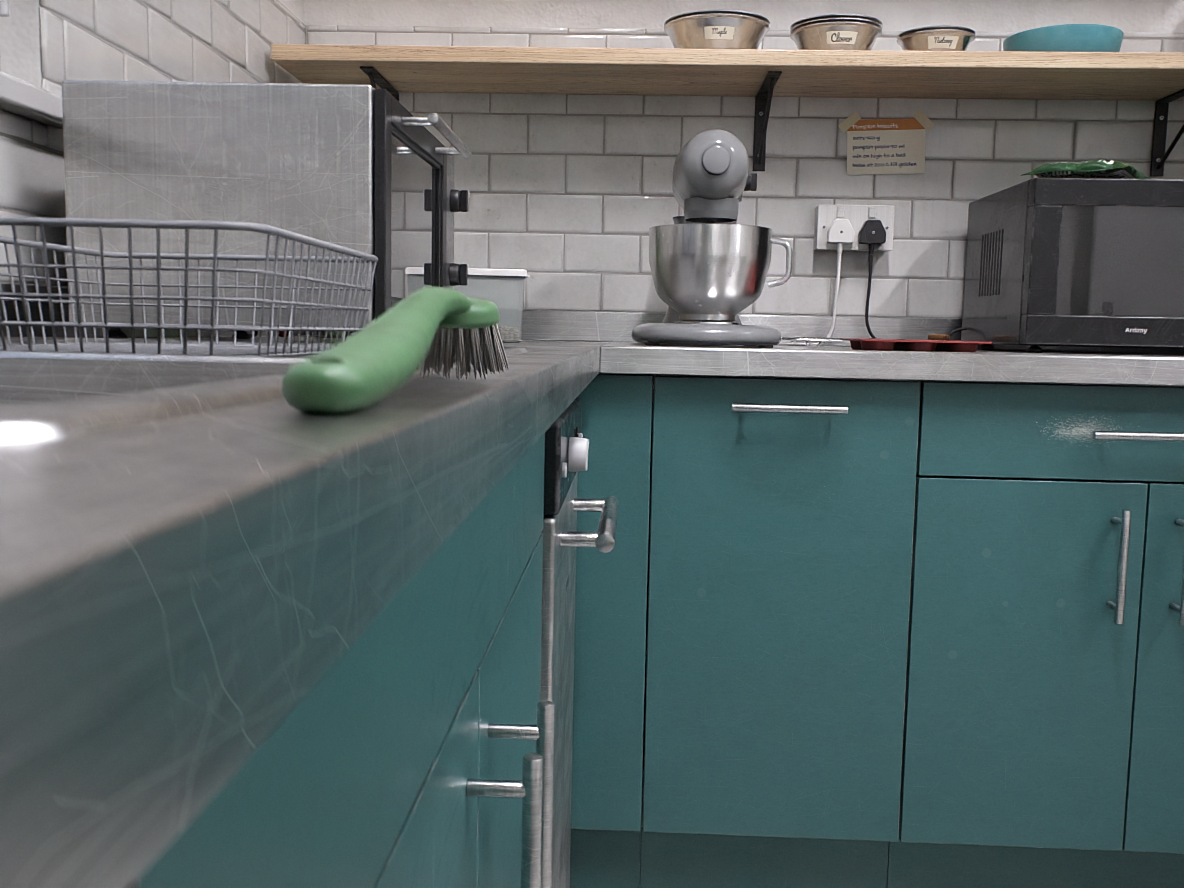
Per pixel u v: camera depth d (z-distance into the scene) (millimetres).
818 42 1993
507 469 482
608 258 2242
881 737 1729
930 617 1707
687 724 1740
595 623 1730
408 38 2215
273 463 185
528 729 742
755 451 1692
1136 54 1911
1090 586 1692
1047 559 1691
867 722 1728
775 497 1698
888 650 1715
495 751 789
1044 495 1681
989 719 1720
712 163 1732
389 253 1194
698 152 1743
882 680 1720
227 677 152
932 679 1717
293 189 1169
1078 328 1807
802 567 1708
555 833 1299
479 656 692
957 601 1703
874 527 1697
